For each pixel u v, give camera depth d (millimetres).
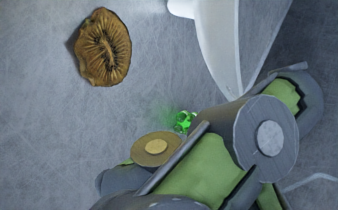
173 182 70
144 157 103
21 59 160
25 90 166
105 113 216
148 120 253
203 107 314
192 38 274
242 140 71
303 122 80
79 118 200
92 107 206
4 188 168
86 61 188
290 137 77
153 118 258
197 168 71
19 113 167
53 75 178
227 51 135
